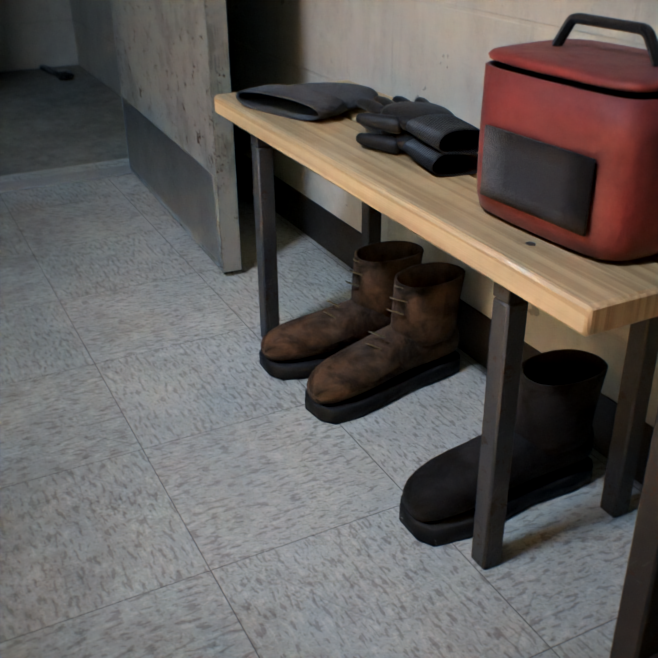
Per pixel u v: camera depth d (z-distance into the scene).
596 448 1.372
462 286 1.525
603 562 1.153
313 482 1.306
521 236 0.981
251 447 1.386
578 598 1.096
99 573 1.139
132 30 2.259
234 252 1.947
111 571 1.142
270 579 1.128
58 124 3.157
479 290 1.569
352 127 1.399
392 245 1.644
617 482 1.203
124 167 2.680
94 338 1.711
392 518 1.233
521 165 0.949
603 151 0.859
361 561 1.156
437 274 1.559
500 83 0.955
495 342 1.000
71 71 3.991
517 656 1.016
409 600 1.094
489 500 1.089
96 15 3.614
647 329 1.093
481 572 1.137
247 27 2.243
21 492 1.288
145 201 2.418
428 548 1.178
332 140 1.333
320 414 1.440
